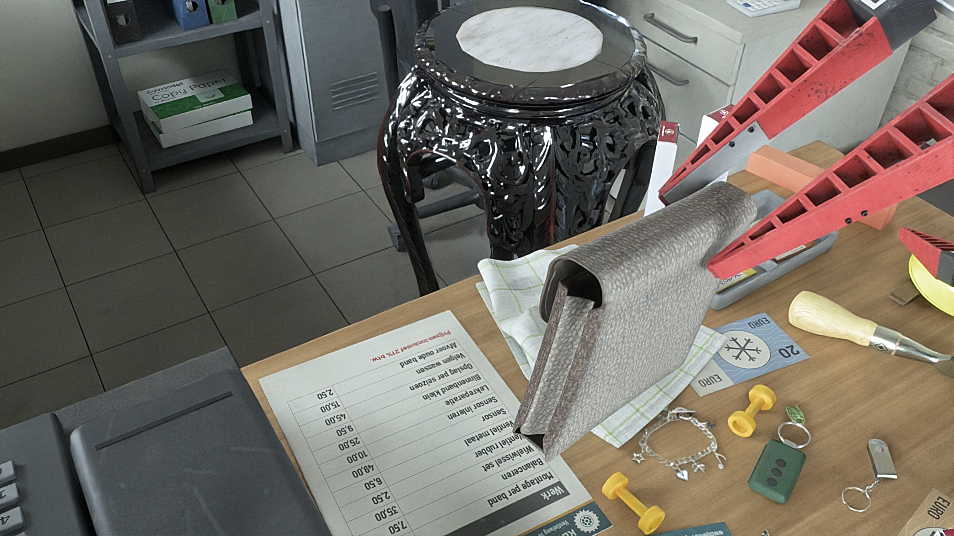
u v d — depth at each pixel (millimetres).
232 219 2573
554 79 1366
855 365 847
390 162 1584
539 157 1375
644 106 1492
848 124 2418
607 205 2655
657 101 1585
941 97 338
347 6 2496
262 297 2310
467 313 896
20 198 2636
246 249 2465
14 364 2112
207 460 536
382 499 718
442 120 1427
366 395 805
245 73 2986
